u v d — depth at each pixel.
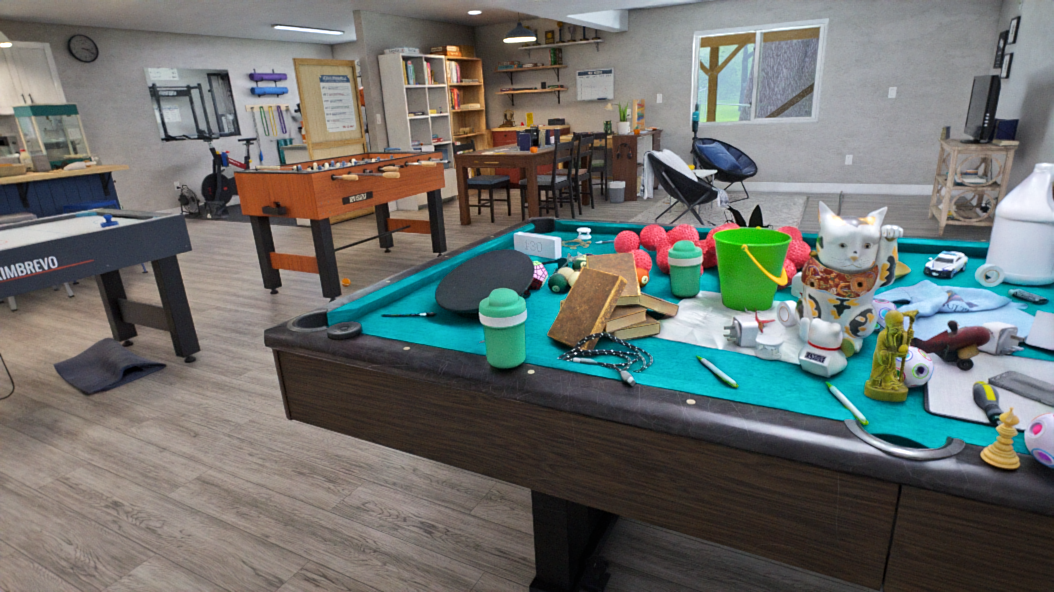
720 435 0.870
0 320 4.008
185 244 2.992
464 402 1.113
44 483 2.156
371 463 2.170
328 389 1.296
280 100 9.144
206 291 4.422
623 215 6.400
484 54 8.646
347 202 3.932
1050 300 1.379
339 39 9.290
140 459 2.275
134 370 3.068
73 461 2.286
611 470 0.999
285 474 2.132
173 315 3.026
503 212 6.942
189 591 1.628
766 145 7.247
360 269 4.803
